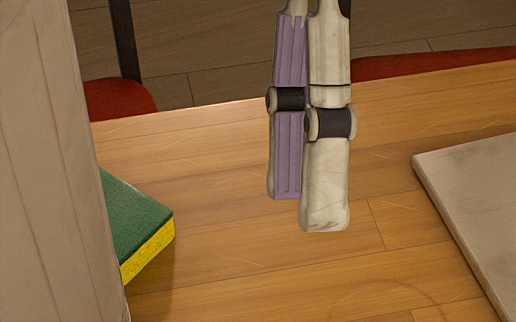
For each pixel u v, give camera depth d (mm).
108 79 1088
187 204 563
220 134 604
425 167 569
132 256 513
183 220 554
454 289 518
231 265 531
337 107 321
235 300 514
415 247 539
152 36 2348
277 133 371
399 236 545
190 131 607
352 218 554
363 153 592
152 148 596
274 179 375
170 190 571
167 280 524
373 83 638
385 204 562
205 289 519
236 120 613
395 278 524
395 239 543
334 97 321
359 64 1102
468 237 530
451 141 599
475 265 518
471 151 578
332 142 322
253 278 524
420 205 561
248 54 2297
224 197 567
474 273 522
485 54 1112
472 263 522
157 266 530
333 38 321
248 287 520
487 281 509
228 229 549
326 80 320
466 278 523
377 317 505
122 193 538
